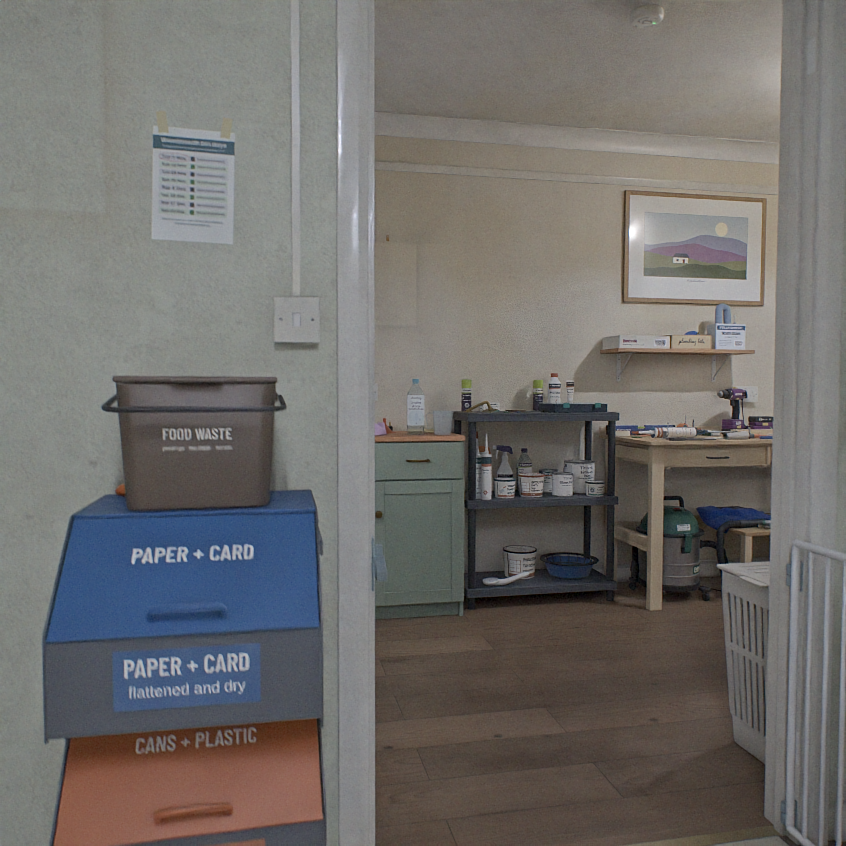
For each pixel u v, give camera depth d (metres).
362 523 1.500
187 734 1.160
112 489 1.412
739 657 2.213
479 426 3.967
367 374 1.493
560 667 2.879
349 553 1.495
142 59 1.391
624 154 4.069
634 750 2.219
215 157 1.424
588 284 4.059
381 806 1.919
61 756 1.414
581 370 4.072
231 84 1.425
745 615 2.173
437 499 3.465
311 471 1.488
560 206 4.007
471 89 3.425
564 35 2.900
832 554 1.595
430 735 2.312
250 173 1.439
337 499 1.497
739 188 4.205
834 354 1.705
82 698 1.034
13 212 1.357
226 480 1.225
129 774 1.107
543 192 3.984
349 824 1.519
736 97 3.513
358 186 1.467
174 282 1.419
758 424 4.116
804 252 1.722
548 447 4.052
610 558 3.770
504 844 1.760
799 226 1.732
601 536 4.139
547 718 2.433
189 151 1.414
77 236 1.381
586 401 4.086
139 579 1.100
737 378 4.270
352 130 1.460
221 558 1.143
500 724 2.389
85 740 1.131
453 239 3.894
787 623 1.772
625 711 2.487
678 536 3.713
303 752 1.168
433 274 3.880
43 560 1.393
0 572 1.378
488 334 3.955
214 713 1.069
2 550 1.377
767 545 4.358
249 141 1.436
